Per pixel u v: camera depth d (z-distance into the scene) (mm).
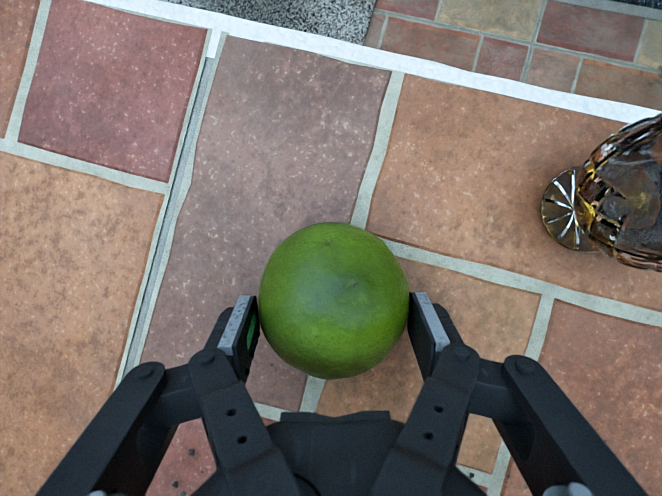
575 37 790
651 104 777
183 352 210
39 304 217
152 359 211
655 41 778
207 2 847
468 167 199
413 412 91
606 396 192
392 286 141
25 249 218
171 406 113
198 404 117
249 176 208
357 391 202
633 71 780
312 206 205
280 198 207
